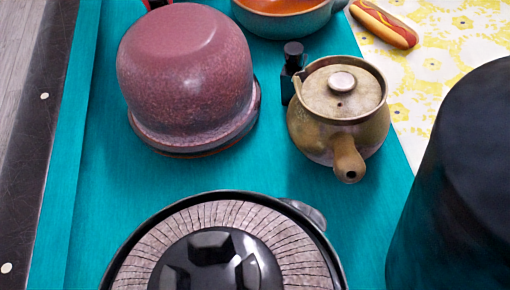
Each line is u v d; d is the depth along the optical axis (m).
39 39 0.814
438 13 0.808
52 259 0.536
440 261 0.352
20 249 0.549
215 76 0.564
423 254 0.377
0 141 1.735
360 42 0.780
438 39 0.766
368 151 0.566
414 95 0.694
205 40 0.566
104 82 0.779
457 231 0.312
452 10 0.810
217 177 0.635
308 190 0.609
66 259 0.539
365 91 0.551
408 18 0.807
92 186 0.646
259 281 0.389
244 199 0.525
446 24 0.788
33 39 2.116
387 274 0.506
